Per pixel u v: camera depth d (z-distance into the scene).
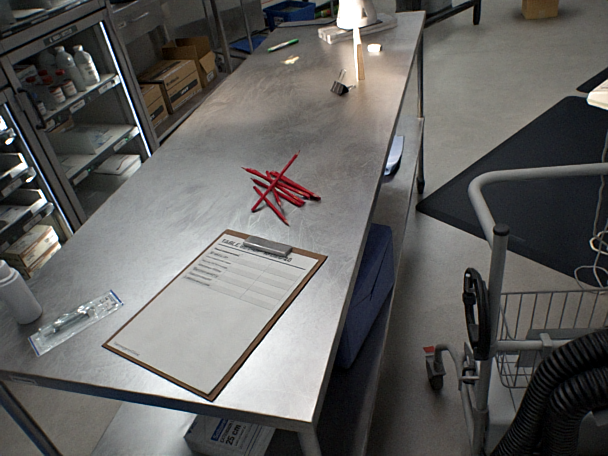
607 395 0.729
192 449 1.098
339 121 1.295
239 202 1.055
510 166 2.554
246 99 1.515
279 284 0.825
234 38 5.214
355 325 1.174
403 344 1.774
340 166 1.111
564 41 3.835
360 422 1.094
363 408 1.120
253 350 0.727
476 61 3.781
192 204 1.077
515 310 1.821
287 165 1.058
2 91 1.799
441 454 1.442
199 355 0.729
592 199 2.243
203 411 0.680
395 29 1.848
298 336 0.735
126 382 0.715
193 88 3.411
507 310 1.826
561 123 2.823
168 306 0.823
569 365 0.792
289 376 0.681
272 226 0.967
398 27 1.862
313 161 1.147
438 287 1.970
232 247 0.925
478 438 1.090
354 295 1.141
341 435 1.076
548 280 1.913
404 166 1.916
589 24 4.047
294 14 4.069
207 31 4.987
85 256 0.981
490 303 0.848
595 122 2.776
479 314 0.811
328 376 0.695
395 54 1.634
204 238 0.969
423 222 2.314
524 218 2.209
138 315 0.817
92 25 2.179
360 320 1.197
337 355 1.184
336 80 1.529
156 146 2.659
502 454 0.942
